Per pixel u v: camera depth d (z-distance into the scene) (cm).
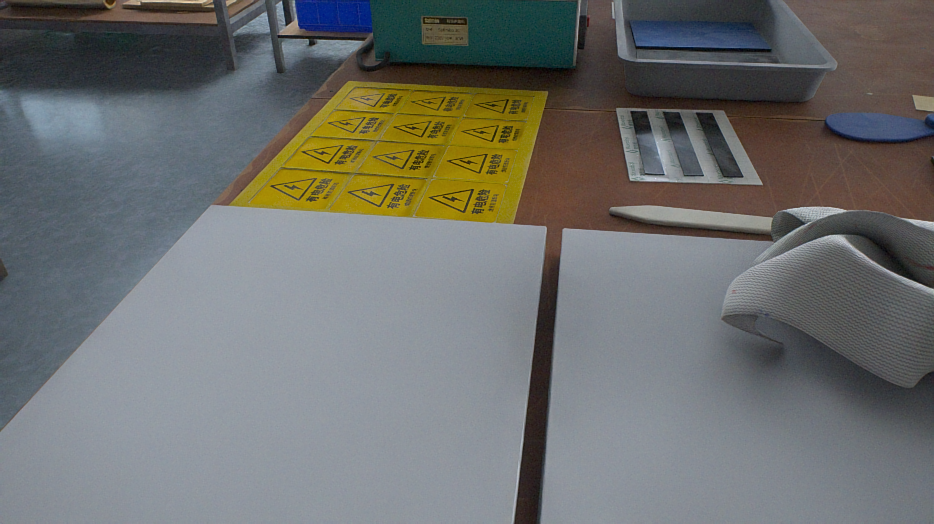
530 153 58.4
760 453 29.4
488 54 75.2
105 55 327.8
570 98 69.1
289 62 315.7
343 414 31.6
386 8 74.1
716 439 30.1
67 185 218.1
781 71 65.0
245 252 42.9
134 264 180.7
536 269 40.9
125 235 192.7
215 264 41.8
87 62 319.4
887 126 61.5
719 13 89.4
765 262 35.6
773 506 27.2
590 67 76.8
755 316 34.2
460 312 37.7
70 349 153.1
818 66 64.0
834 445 29.7
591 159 57.6
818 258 33.7
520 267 41.1
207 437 30.5
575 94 70.0
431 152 59.0
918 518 26.7
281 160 57.9
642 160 56.9
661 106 67.1
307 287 39.7
